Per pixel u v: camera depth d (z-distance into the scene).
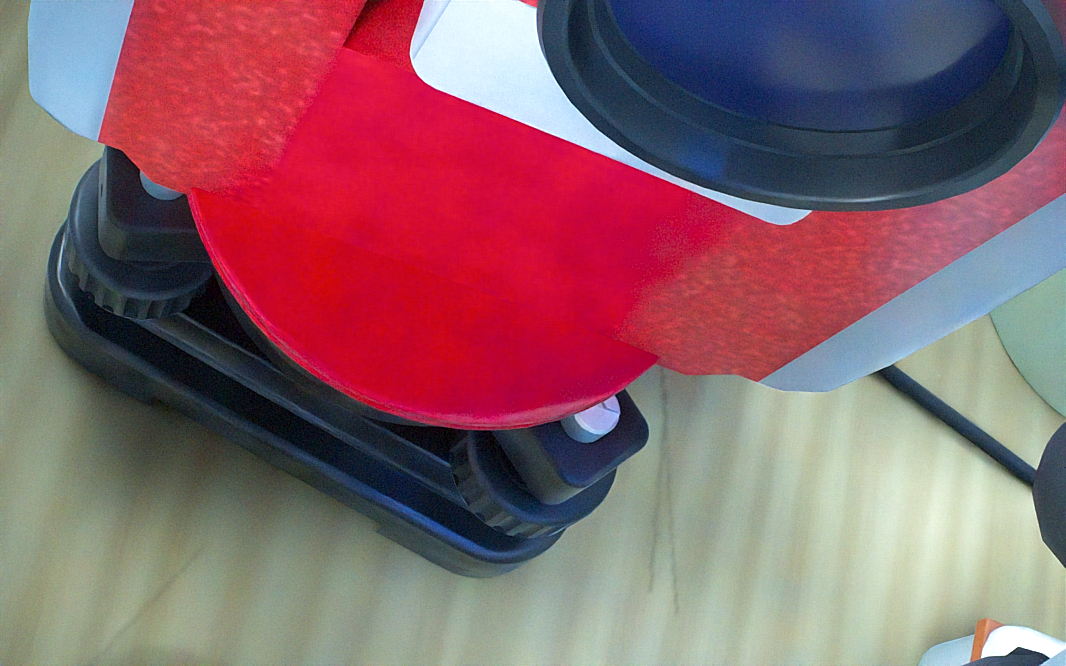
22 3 0.351
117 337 0.322
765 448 0.415
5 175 0.339
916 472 0.435
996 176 0.157
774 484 0.413
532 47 0.178
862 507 0.423
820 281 0.261
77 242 0.295
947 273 0.251
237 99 0.235
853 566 0.417
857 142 0.167
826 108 0.162
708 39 0.153
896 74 0.154
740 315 0.277
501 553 0.350
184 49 0.224
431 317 0.279
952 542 0.434
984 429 0.451
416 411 0.273
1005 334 0.461
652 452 0.398
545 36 0.147
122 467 0.334
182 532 0.337
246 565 0.342
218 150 0.251
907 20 0.145
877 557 0.421
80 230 0.295
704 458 0.405
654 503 0.394
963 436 0.445
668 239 0.256
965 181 0.159
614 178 0.241
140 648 0.325
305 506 0.352
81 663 0.317
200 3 0.212
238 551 0.342
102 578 0.325
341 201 0.261
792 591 0.406
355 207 0.263
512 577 0.371
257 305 0.264
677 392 0.407
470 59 0.182
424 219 0.263
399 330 0.275
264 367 0.324
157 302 0.305
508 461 0.327
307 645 0.343
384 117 0.234
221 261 0.264
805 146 0.168
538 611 0.372
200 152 0.253
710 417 0.409
